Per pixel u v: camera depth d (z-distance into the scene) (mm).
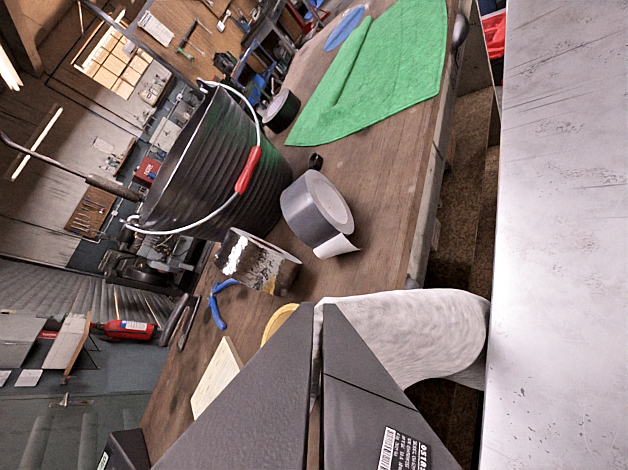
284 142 662
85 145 4107
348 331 70
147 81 4709
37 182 3725
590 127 184
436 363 175
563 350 150
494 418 160
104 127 4276
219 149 372
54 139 3841
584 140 184
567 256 166
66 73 3909
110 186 2763
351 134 450
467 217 695
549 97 214
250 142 425
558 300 160
